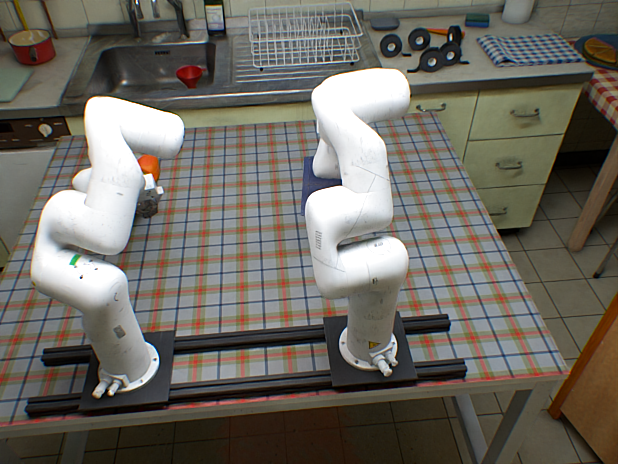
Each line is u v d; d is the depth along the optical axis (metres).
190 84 2.232
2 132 1.967
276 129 1.886
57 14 2.251
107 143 0.899
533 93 2.045
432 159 1.736
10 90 1.948
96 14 2.263
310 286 1.358
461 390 1.197
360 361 1.143
